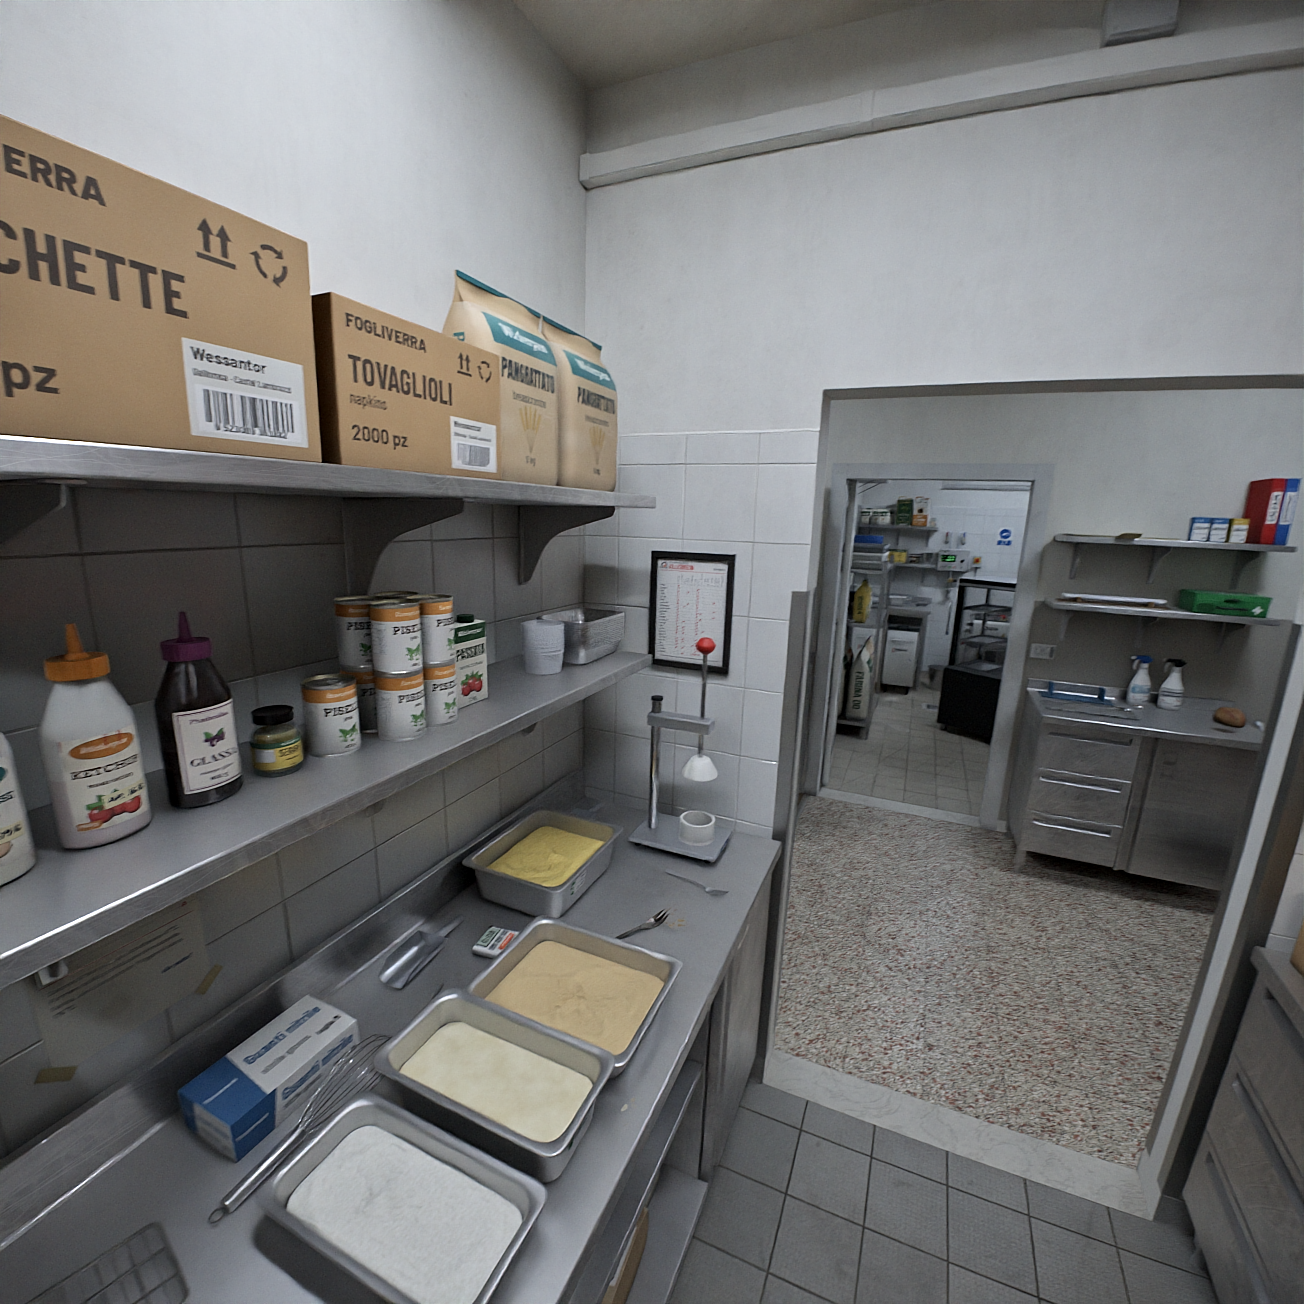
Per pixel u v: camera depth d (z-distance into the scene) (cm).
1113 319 124.1
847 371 147.0
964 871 321.2
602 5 130.1
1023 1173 167.0
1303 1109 108.8
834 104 133.0
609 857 155.2
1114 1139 176.4
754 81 142.6
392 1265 66.9
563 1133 77.5
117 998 81.6
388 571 118.1
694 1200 143.1
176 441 56.9
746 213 149.2
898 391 148.7
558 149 150.9
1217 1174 134.2
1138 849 290.0
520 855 151.0
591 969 116.8
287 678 101.1
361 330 74.5
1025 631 338.7
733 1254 147.2
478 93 123.9
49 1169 72.8
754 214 148.5
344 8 94.7
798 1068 201.4
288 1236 72.4
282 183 90.2
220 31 79.1
